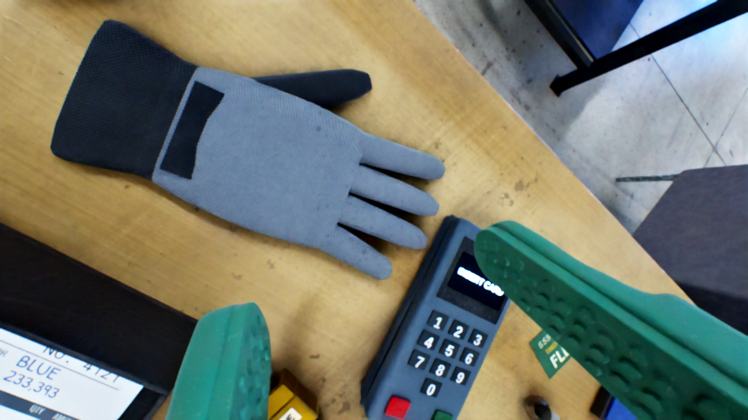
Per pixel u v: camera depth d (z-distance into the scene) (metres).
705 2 1.694
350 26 0.189
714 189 1.114
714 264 0.930
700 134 1.772
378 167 0.194
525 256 0.060
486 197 0.231
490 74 1.297
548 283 0.054
